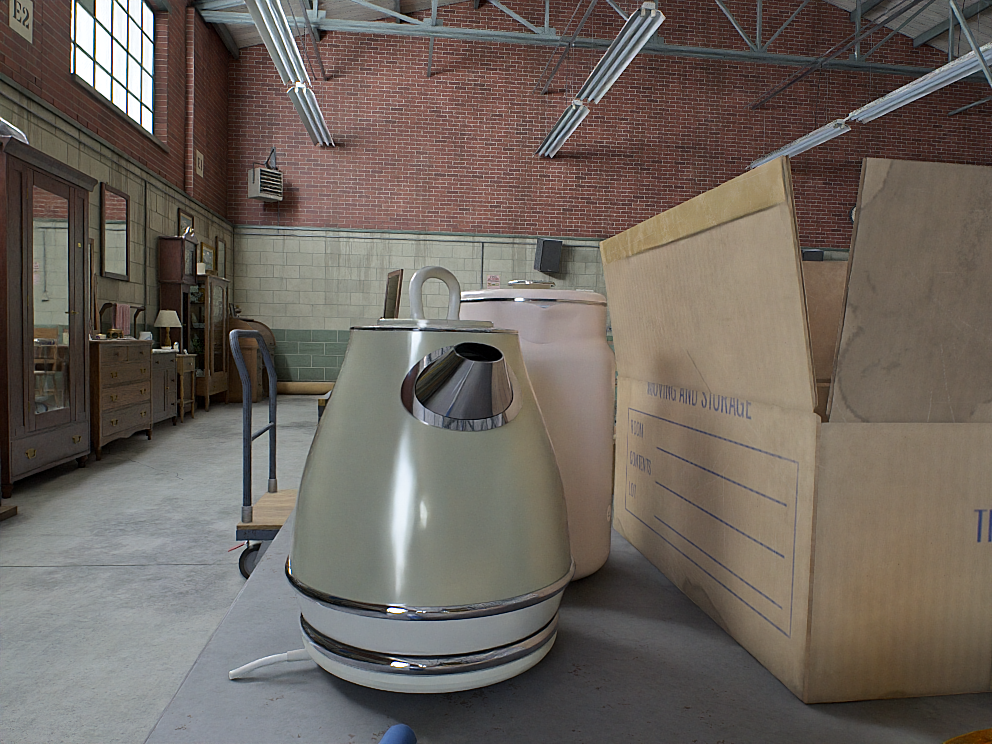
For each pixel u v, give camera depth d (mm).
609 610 506
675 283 527
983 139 12547
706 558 499
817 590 371
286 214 11043
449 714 361
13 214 3782
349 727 347
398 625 353
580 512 541
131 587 2524
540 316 522
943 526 379
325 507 372
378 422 370
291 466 4927
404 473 358
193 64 8743
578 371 533
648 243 566
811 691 374
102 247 6153
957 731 350
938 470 377
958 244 354
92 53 6487
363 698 375
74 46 6110
